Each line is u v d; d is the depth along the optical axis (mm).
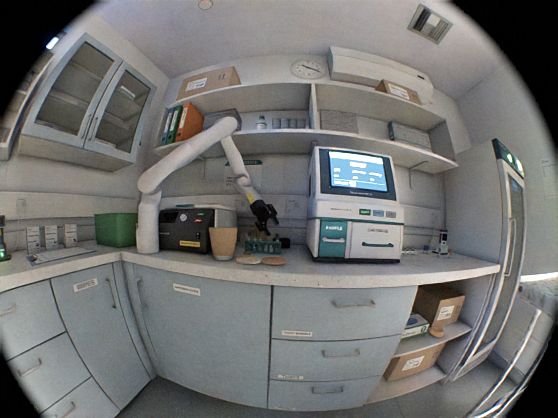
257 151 966
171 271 519
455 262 478
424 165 757
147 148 1124
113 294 459
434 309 577
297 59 899
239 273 462
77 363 190
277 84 697
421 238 901
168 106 783
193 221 629
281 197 982
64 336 187
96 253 431
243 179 833
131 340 525
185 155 563
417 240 907
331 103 824
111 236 577
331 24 492
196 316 522
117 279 517
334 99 777
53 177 341
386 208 514
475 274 347
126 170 953
